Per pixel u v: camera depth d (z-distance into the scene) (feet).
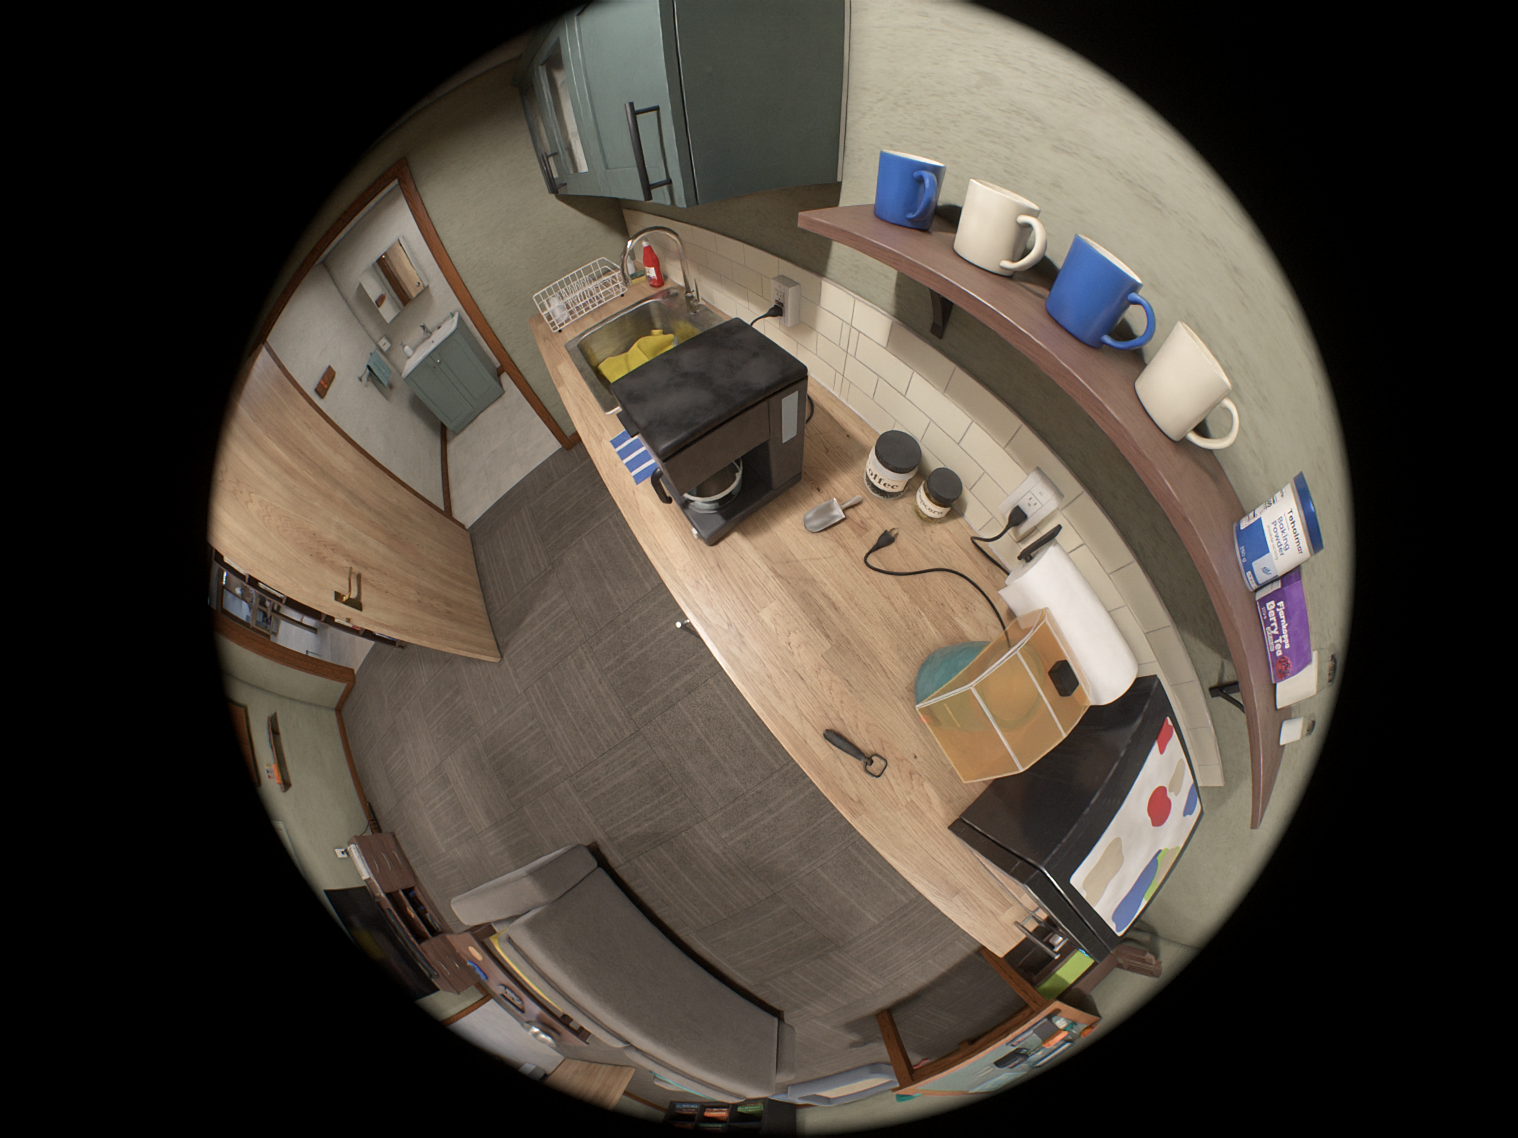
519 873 2.247
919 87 0.474
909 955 3.014
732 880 3.772
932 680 1.760
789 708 1.998
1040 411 1.414
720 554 2.344
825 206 1.501
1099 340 0.672
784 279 2.222
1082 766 1.145
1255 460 0.398
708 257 2.794
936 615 2.176
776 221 1.874
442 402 5.865
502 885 2.032
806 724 1.962
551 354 3.274
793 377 1.537
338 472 2.066
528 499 6.048
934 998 2.376
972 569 2.280
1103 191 0.383
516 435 6.711
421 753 4.044
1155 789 0.817
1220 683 0.786
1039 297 0.805
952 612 2.179
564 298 3.675
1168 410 0.539
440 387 5.540
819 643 2.133
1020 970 2.241
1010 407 1.566
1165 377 0.502
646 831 4.036
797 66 0.481
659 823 4.098
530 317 3.829
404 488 3.836
